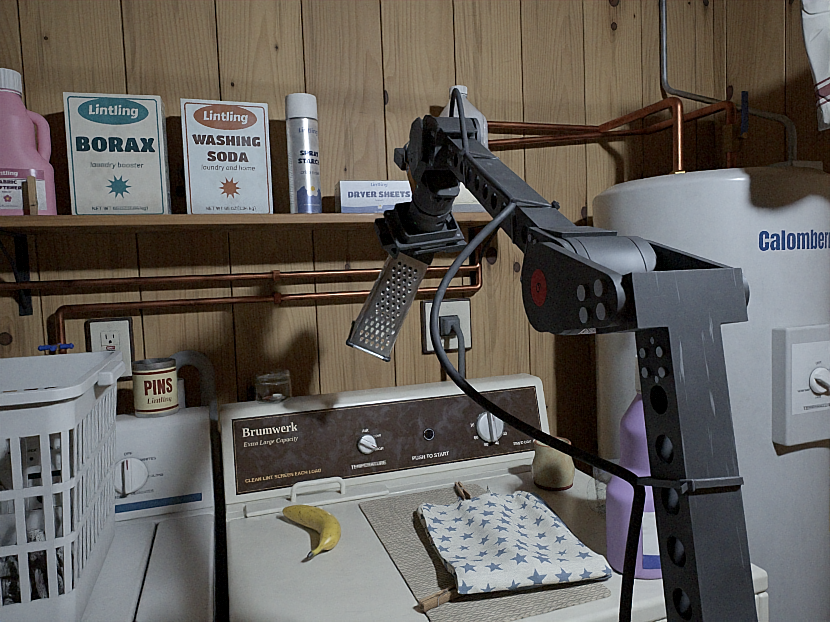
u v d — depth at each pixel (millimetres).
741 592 310
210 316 1319
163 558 900
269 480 1128
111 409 930
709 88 1724
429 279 1478
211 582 829
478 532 884
